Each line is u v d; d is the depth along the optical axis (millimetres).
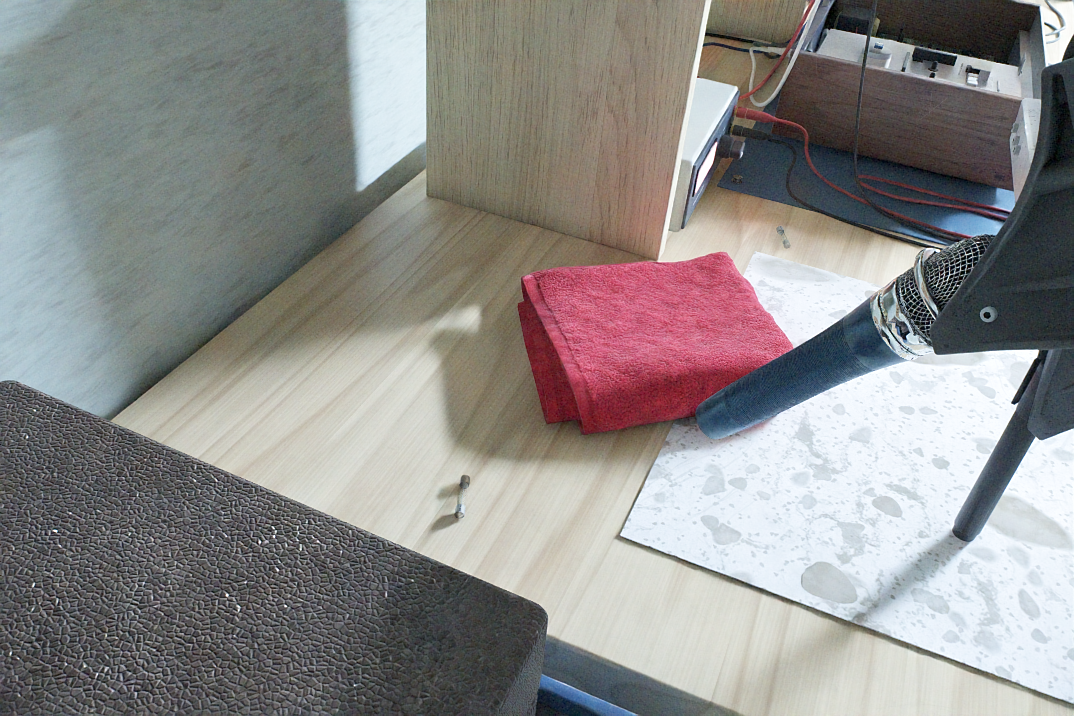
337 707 276
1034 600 538
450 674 288
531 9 729
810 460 620
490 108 795
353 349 681
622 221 805
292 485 568
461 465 594
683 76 710
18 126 487
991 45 1253
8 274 510
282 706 275
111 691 275
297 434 605
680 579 533
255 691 278
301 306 719
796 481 603
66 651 284
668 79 716
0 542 315
